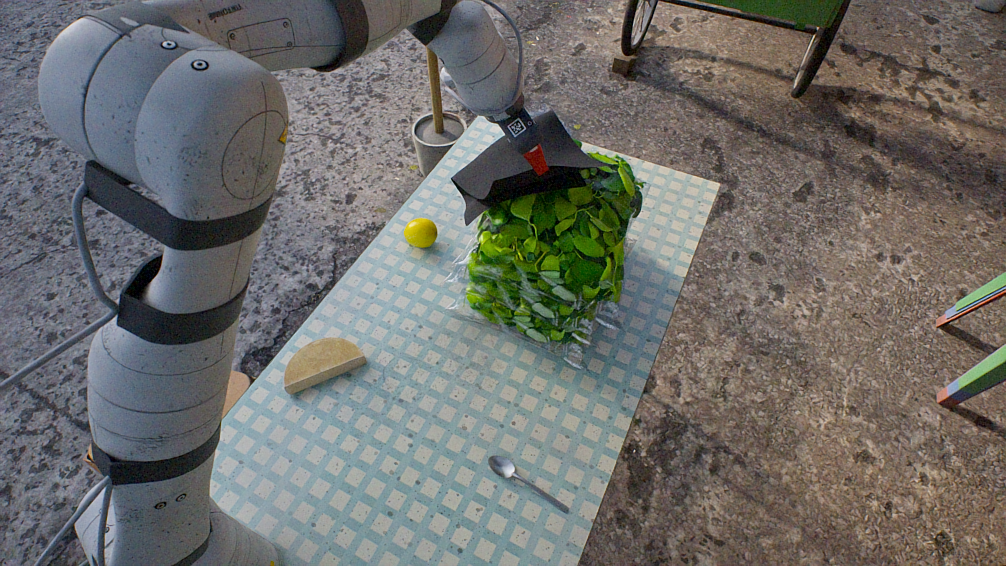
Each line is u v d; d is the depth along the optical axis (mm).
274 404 903
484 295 951
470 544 771
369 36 416
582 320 939
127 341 341
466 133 1322
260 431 876
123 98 264
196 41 283
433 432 871
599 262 819
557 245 812
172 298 322
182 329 339
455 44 558
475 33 554
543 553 763
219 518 602
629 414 885
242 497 814
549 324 933
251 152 295
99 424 381
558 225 824
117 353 347
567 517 791
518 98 651
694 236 1113
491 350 959
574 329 917
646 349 956
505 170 882
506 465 836
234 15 347
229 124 275
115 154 278
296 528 787
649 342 965
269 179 327
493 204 832
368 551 768
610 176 926
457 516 794
